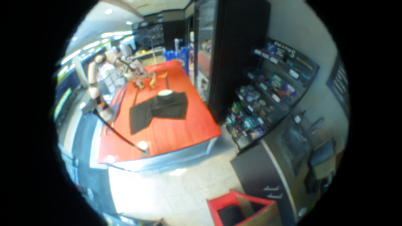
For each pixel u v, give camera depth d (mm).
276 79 611
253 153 579
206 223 474
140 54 2172
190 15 2194
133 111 728
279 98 493
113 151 431
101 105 496
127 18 1167
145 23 2383
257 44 633
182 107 793
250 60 772
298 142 409
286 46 420
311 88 343
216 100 1064
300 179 197
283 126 509
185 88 996
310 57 248
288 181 231
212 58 656
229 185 896
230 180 947
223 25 450
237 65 776
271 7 278
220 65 720
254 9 328
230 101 1193
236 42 582
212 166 1099
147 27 2683
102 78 980
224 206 600
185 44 4039
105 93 1265
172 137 600
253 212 510
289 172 270
